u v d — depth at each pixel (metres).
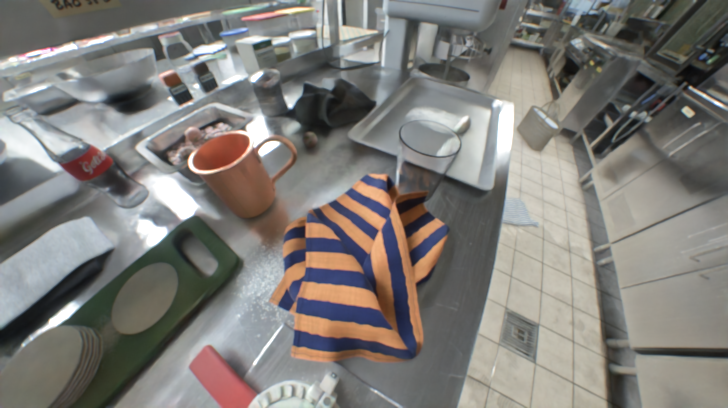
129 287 0.195
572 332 0.863
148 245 0.242
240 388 0.146
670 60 1.001
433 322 0.202
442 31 0.662
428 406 0.156
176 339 0.179
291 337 0.183
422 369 0.175
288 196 0.302
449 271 0.237
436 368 0.175
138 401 0.144
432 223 0.274
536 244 1.179
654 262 0.749
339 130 0.411
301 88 0.549
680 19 1.007
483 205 0.300
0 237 0.212
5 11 0.149
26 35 0.167
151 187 0.310
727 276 0.513
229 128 0.360
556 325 0.887
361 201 0.291
